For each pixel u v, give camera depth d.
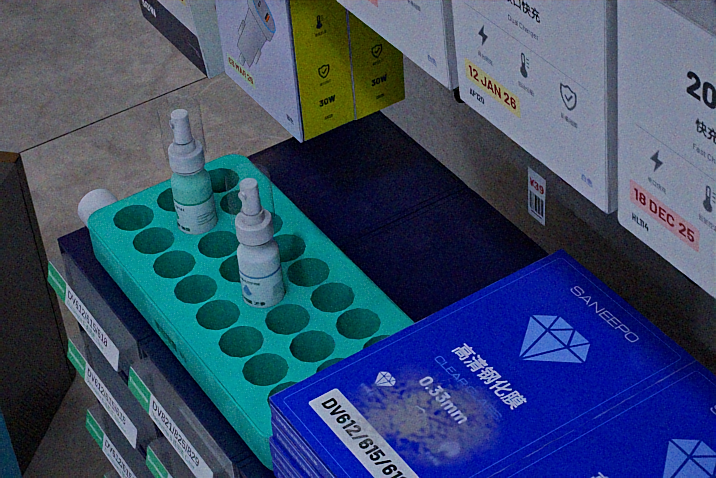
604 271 1.044
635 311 0.798
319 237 0.919
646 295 1.010
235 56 0.939
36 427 2.208
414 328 0.798
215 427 0.851
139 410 1.049
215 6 0.934
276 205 0.944
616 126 0.513
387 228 0.971
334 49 0.880
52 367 2.240
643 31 0.466
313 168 1.022
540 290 0.814
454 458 0.730
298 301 0.877
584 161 0.533
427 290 0.925
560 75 0.521
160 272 0.921
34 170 2.728
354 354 0.787
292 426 0.755
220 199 0.952
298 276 0.912
